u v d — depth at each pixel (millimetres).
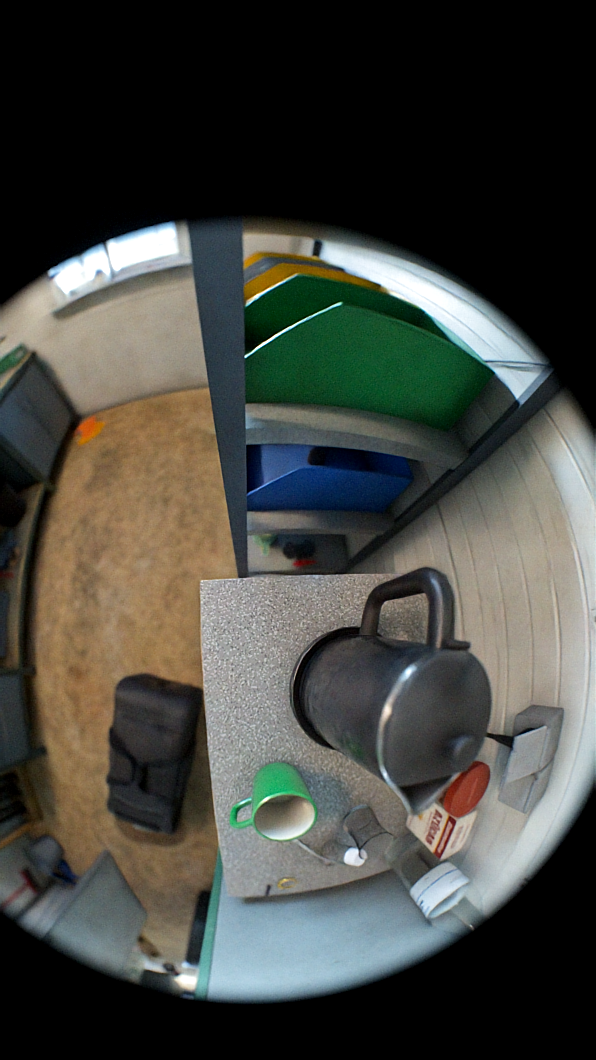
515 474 178
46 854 816
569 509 101
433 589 170
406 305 141
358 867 295
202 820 1106
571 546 111
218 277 67
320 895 303
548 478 121
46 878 836
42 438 1101
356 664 217
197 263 52
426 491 391
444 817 222
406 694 139
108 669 1230
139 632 1259
